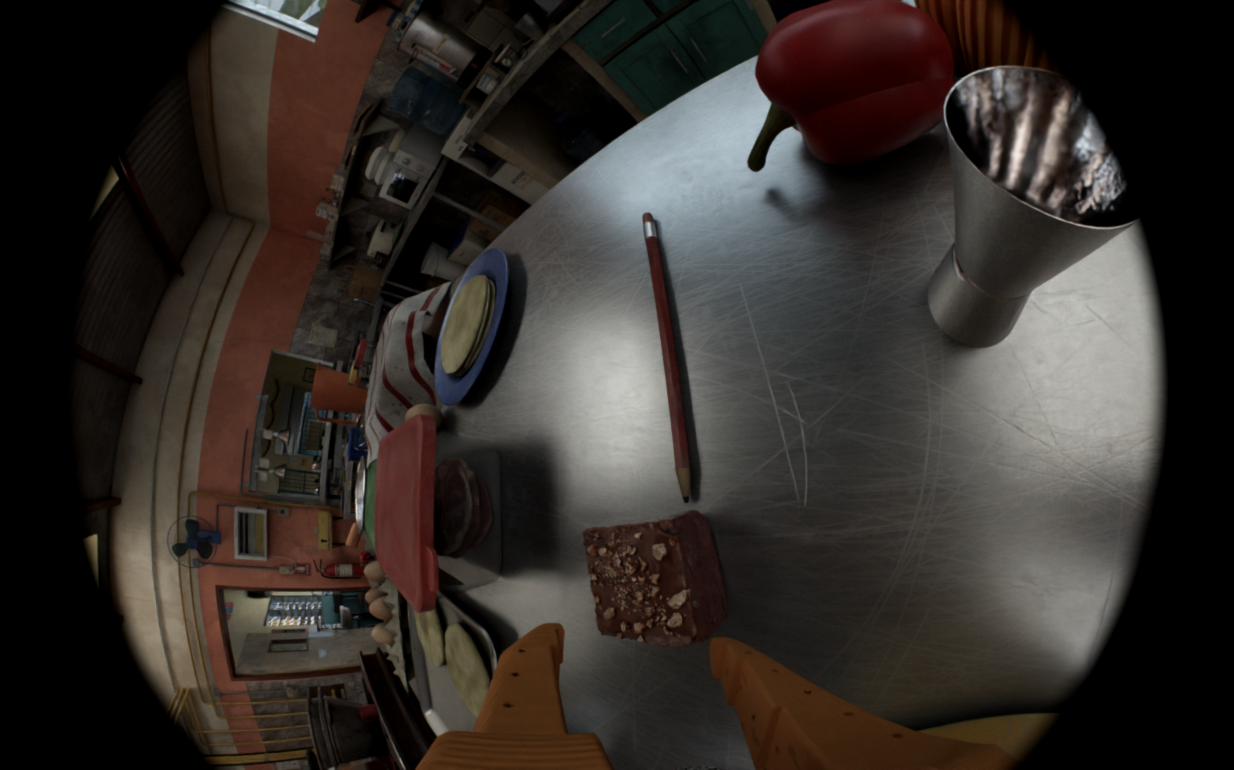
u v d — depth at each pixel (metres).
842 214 0.112
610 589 0.122
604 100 1.454
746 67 0.159
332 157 1.474
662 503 0.150
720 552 0.125
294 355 2.144
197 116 0.636
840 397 0.106
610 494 0.173
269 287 1.917
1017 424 0.059
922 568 0.072
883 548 0.084
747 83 0.157
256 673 1.175
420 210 1.533
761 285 0.136
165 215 0.814
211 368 1.478
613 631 0.117
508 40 1.034
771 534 0.113
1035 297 0.055
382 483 0.286
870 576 0.084
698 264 0.162
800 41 0.061
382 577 0.429
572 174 0.281
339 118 1.214
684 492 0.138
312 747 0.876
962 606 0.058
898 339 0.093
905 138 0.074
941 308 0.077
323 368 0.792
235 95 0.701
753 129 0.150
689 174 0.178
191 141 0.729
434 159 1.449
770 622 0.103
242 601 2.327
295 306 2.125
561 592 0.183
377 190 1.891
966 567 0.062
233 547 1.401
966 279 0.058
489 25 0.934
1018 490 0.055
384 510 0.266
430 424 0.202
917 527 0.078
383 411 0.375
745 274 0.143
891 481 0.088
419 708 1.118
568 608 0.176
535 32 0.788
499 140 1.206
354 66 0.936
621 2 0.622
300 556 1.850
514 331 0.282
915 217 0.090
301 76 0.842
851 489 0.097
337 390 0.808
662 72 0.889
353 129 1.328
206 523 1.261
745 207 0.148
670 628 0.101
